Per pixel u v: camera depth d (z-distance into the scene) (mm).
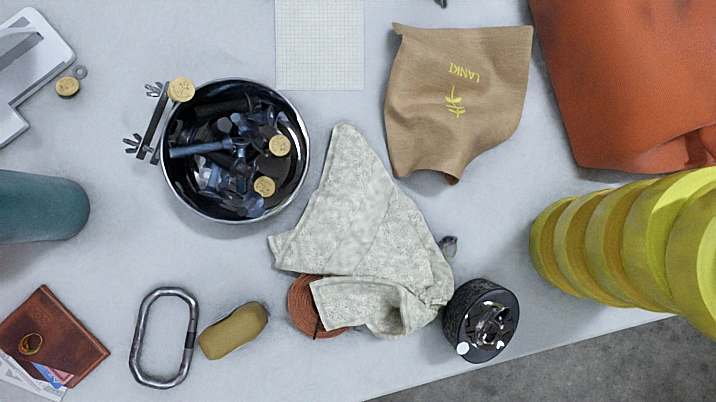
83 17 588
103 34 588
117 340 578
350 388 576
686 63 495
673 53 497
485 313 494
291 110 530
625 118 508
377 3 589
